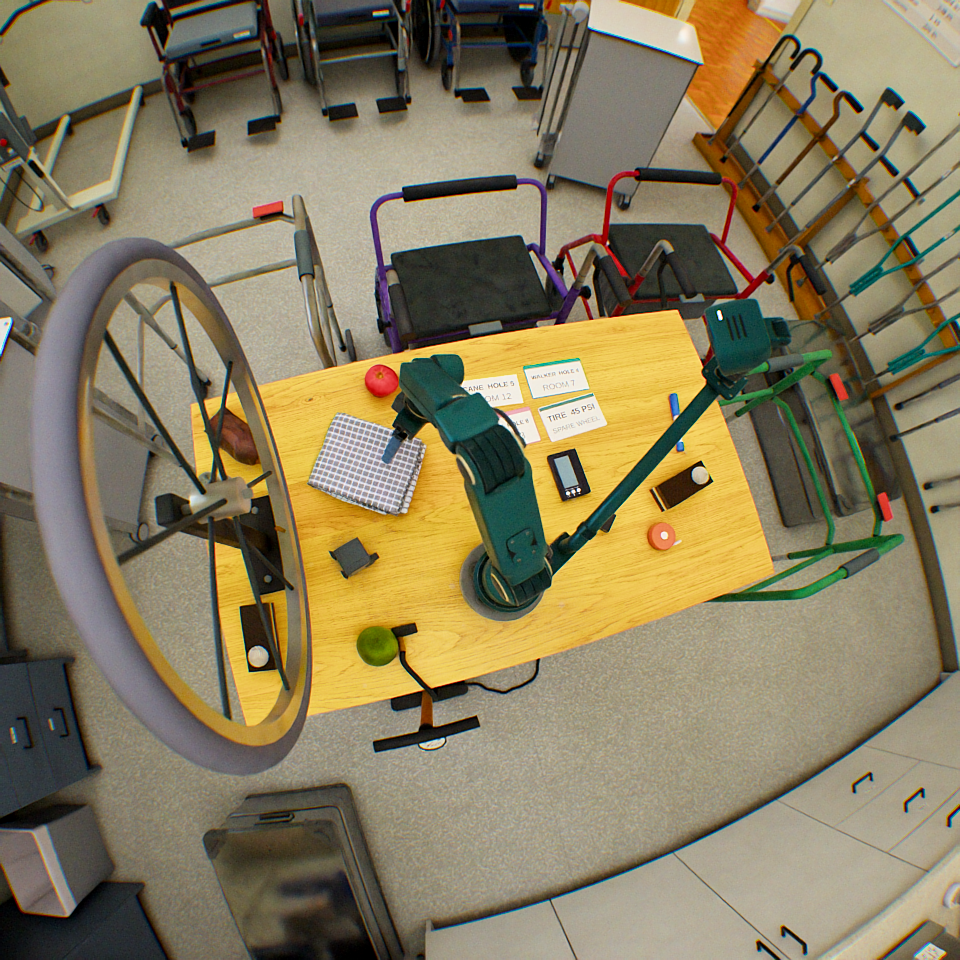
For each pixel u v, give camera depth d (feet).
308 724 4.889
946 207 4.196
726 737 5.269
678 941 3.084
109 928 3.120
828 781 4.636
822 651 5.637
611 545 2.975
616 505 2.357
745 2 10.753
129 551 0.975
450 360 2.061
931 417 5.553
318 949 3.320
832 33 4.397
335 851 3.613
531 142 7.146
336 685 2.631
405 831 4.706
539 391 3.154
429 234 6.449
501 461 1.582
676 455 3.159
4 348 2.626
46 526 0.714
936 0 2.657
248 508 1.727
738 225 7.215
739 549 3.056
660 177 3.945
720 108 8.197
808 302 6.827
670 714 5.284
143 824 4.326
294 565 2.466
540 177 6.942
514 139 7.126
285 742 1.504
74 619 0.745
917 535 6.179
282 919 3.367
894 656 5.727
